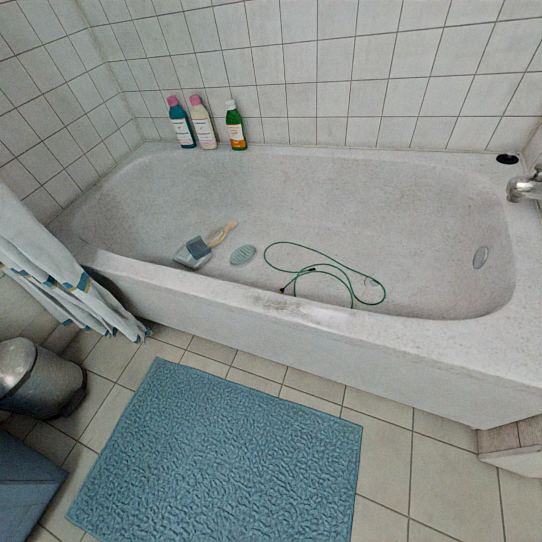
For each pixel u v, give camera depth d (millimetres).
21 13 827
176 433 881
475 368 480
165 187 1333
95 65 1057
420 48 727
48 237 650
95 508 785
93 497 807
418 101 819
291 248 1151
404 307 893
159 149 1255
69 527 775
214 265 1160
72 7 947
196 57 953
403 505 694
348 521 689
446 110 811
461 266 807
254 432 847
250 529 708
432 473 724
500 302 576
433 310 829
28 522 694
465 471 716
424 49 726
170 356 1060
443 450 750
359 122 924
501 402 560
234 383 950
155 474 818
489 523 651
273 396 903
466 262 792
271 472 773
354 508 705
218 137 1175
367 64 795
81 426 946
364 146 980
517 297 549
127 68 1079
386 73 795
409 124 875
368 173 982
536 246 615
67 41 953
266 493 747
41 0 865
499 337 506
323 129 986
